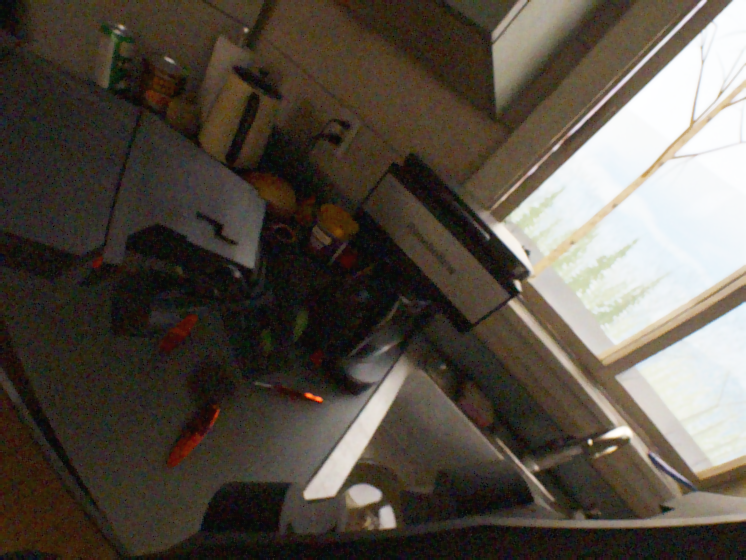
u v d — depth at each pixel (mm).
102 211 72
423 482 591
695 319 472
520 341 580
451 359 664
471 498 54
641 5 336
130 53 453
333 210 556
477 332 637
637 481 522
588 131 475
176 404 255
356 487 486
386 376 485
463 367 655
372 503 481
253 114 465
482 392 648
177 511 199
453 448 576
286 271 238
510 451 547
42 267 68
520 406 610
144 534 175
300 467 292
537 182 558
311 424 338
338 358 393
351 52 595
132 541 168
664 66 398
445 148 563
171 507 198
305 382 376
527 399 598
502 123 501
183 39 569
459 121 535
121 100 79
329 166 707
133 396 234
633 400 592
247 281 167
